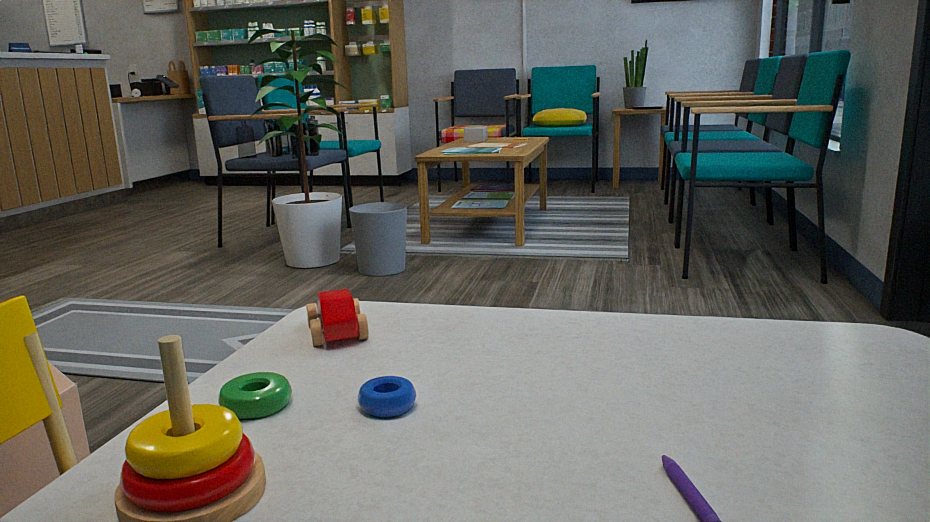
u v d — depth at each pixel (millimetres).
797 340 790
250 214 4480
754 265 2915
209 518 486
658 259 3062
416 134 5630
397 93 5305
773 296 2512
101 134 4906
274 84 4036
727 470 540
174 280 3008
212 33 5545
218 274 3079
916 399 640
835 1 2576
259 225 4118
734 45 4893
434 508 506
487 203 3596
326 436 615
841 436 582
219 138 3461
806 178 2581
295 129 3318
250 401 644
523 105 5362
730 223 3719
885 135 2326
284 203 3205
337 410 663
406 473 553
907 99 2103
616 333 833
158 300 2732
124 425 1721
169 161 5929
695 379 701
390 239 2918
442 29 5358
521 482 535
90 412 1796
